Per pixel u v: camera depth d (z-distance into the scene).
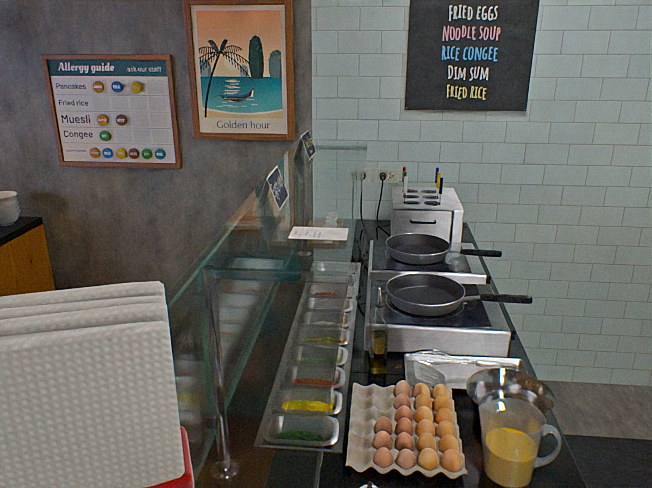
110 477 0.191
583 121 2.579
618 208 2.701
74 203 2.979
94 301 0.188
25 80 2.775
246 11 2.548
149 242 3.014
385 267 1.985
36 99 2.803
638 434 2.646
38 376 0.171
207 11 2.565
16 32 2.697
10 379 0.169
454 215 2.312
